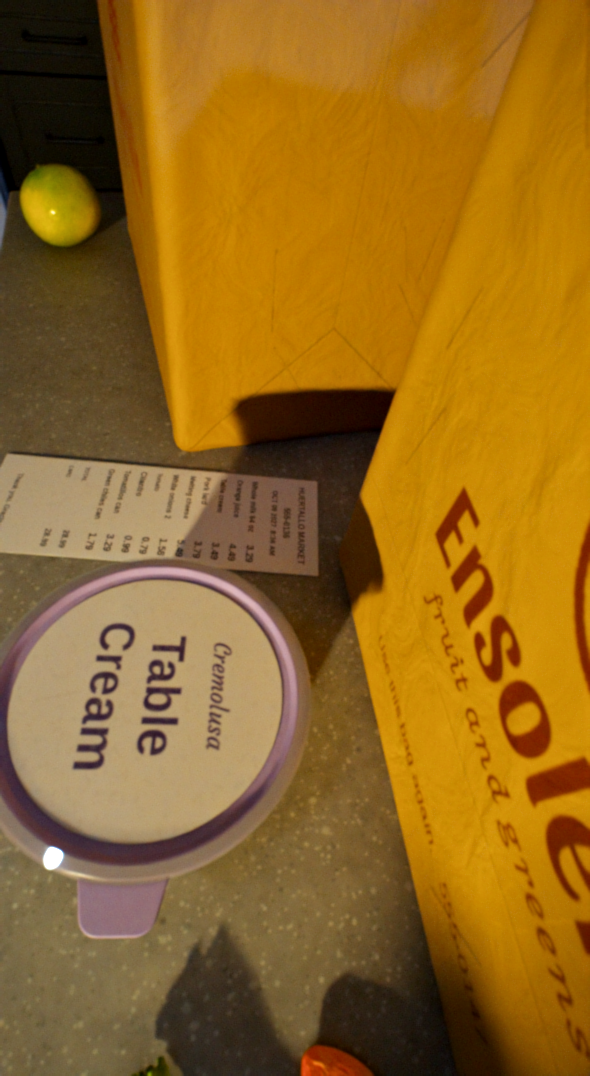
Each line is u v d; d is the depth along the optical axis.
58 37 1.328
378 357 0.335
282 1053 0.191
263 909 0.216
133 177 0.342
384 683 0.252
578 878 0.122
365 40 0.201
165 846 0.159
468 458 0.163
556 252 0.119
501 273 0.141
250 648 0.198
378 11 0.195
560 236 0.118
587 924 0.120
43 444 0.351
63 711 0.178
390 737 0.246
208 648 0.197
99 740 0.174
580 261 0.112
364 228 0.262
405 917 0.219
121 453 0.354
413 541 0.208
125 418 0.374
